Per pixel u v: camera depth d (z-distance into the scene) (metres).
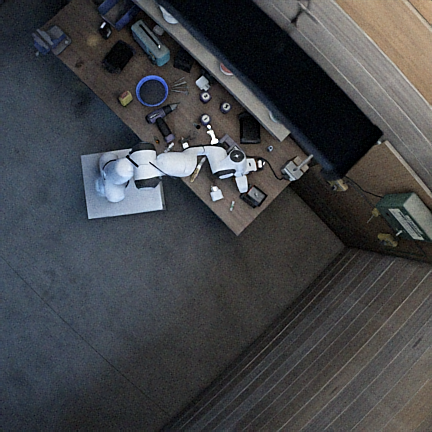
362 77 1.321
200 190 2.317
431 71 1.023
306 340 2.591
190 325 3.225
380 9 0.988
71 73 3.076
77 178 3.111
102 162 2.029
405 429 1.373
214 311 3.237
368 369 1.850
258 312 3.268
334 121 0.589
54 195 3.100
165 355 3.216
